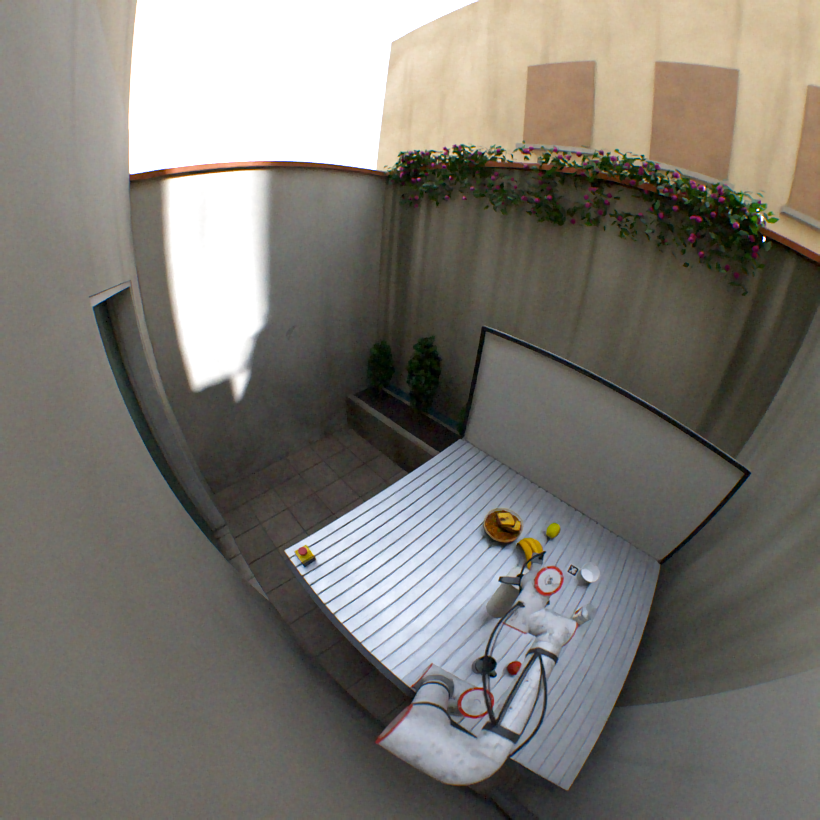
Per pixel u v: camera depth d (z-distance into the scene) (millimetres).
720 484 728
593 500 1329
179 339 1463
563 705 546
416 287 2347
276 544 1925
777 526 406
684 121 927
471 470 1672
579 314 1515
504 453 1700
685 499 892
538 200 1239
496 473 1662
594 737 392
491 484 1587
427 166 1652
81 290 276
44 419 140
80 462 209
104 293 440
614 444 1155
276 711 300
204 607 426
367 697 1051
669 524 979
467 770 187
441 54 2046
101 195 316
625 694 622
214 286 1503
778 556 338
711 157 968
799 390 462
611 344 1434
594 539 1245
